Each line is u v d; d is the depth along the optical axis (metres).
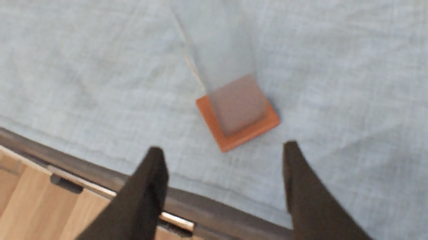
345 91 0.197
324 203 0.089
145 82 0.223
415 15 0.210
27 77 0.245
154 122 0.210
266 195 0.180
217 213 0.182
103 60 0.238
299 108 0.197
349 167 0.178
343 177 0.177
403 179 0.170
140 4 0.254
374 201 0.168
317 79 0.203
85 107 0.224
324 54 0.209
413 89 0.189
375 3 0.219
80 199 1.213
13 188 1.280
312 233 0.081
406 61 0.197
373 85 0.195
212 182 0.188
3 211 1.245
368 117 0.188
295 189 0.097
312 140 0.188
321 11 0.223
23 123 0.228
